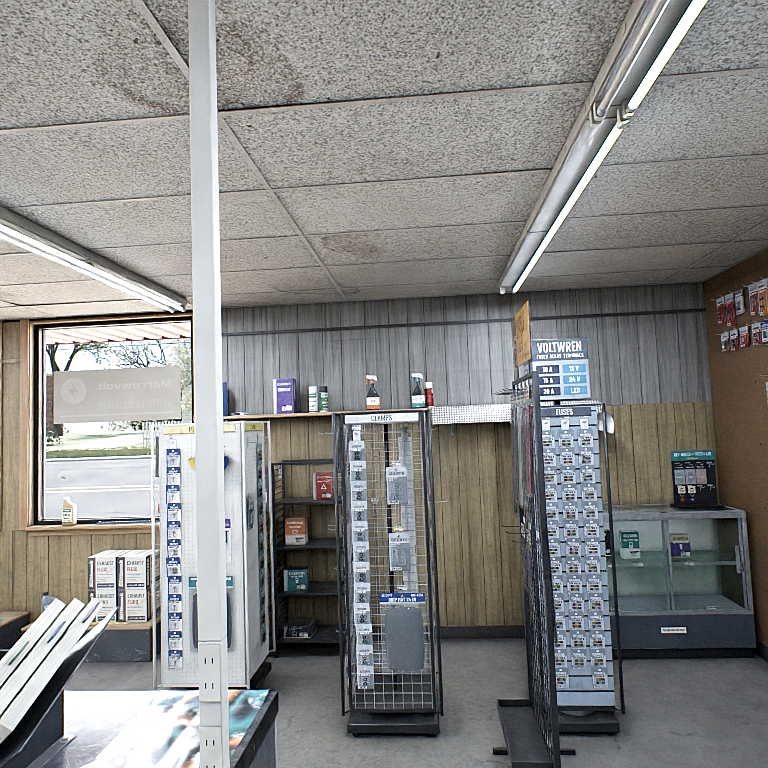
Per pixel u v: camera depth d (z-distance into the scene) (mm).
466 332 4616
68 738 1251
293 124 1932
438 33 1503
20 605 4763
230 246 3187
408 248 3356
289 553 4613
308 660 4150
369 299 4674
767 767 2709
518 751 2490
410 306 4665
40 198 2450
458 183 2461
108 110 1806
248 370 4739
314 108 1832
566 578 3087
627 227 3130
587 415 3131
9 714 929
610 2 1415
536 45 1567
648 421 4458
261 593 3817
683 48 1607
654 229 3181
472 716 3278
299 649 4361
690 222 3085
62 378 4937
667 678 3654
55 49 1509
